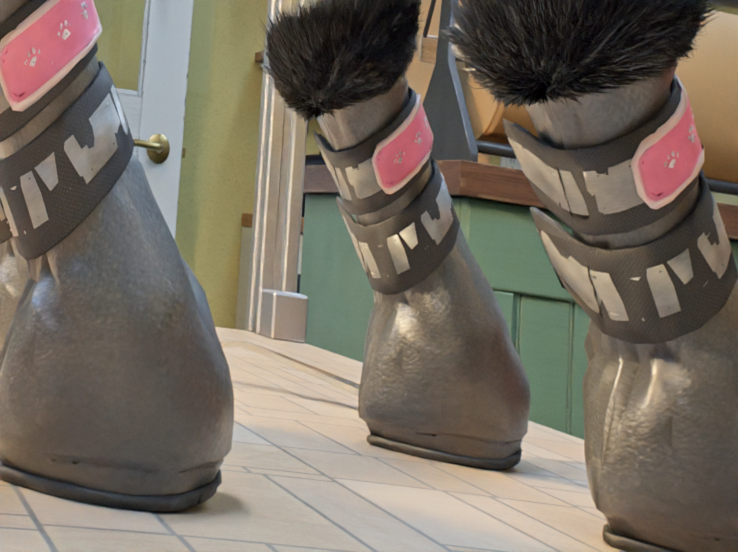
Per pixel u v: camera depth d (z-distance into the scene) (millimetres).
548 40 356
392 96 477
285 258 1004
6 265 444
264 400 582
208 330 339
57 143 325
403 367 478
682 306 360
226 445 336
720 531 357
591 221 370
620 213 363
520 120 1798
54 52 326
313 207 2266
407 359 477
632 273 365
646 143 357
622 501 365
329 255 2174
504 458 478
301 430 503
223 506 340
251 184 3646
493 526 371
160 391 319
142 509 319
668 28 342
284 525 328
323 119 498
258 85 3676
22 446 327
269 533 317
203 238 3600
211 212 3612
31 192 328
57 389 320
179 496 322
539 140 383
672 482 358
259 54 3623
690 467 356
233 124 3649
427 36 1968
